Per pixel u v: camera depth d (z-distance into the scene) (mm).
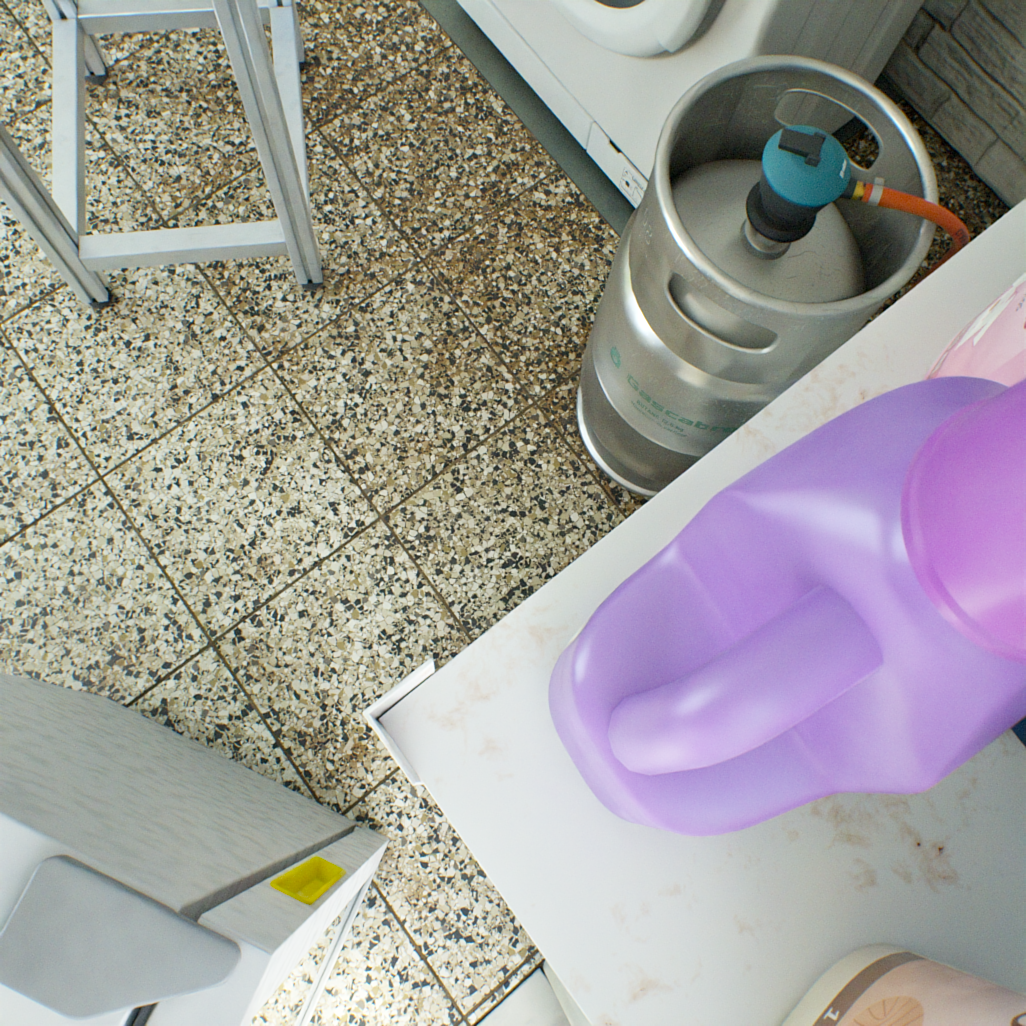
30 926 407
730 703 215
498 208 1518
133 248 1299
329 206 1496
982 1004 286
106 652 1282
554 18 1375
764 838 394
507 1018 1192
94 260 1300
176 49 1557
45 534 1321
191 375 1401
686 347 971
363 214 1496
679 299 974
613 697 307
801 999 373
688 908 384
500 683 404
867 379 456
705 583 294
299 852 760
